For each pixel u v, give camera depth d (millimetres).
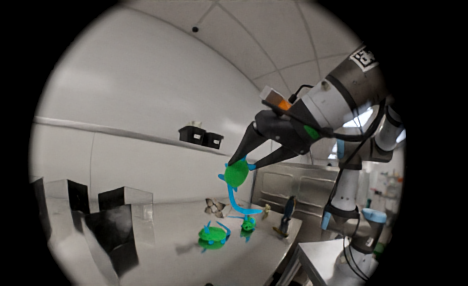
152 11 416
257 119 137
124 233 216
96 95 454
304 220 699
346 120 72
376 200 1642
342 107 65
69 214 175
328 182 605
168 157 587
